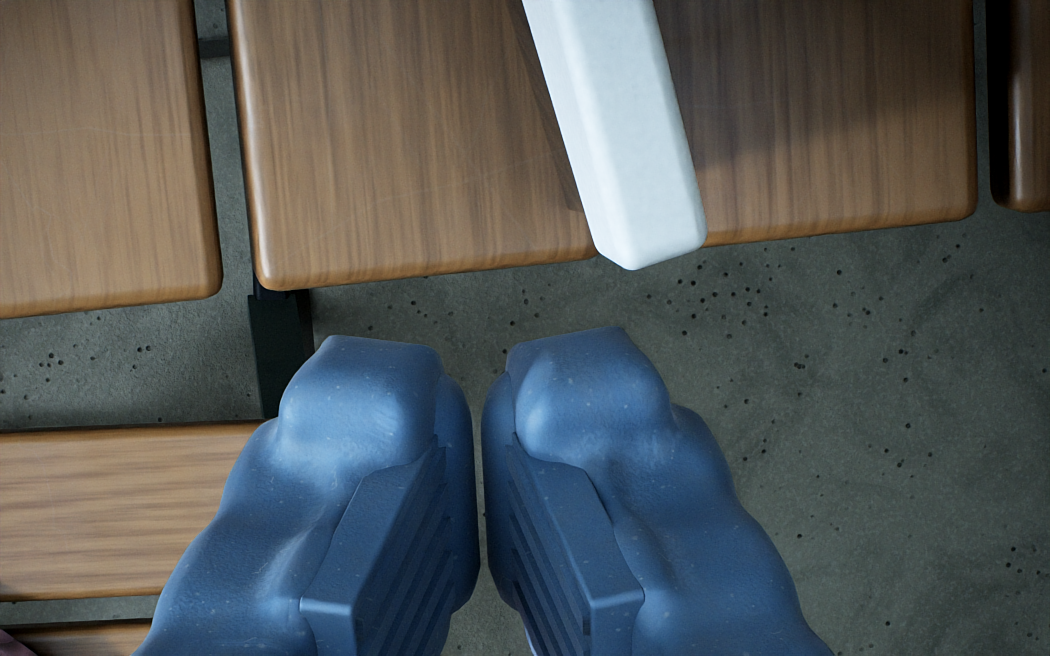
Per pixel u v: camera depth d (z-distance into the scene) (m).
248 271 1.221
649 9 0.395
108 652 0.782
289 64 0.481
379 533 0.265
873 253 1.258
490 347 1.244
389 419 0.271
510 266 0.498
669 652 0.253
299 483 0.275
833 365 1.269
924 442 1.285
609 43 0.395
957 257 1.264
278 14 0.478
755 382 1.266
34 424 1.225
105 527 0.773
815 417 1.275
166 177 0.483
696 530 0.265
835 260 1.257
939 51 0.497
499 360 1.246
